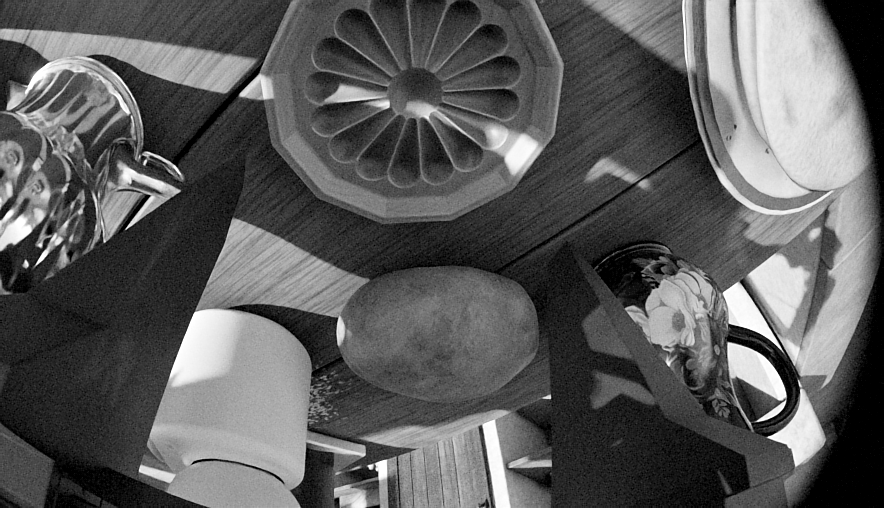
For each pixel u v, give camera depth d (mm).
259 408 188
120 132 150
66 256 90
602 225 212
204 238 81
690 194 201
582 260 106
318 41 136
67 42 135
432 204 177
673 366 163
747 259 238
